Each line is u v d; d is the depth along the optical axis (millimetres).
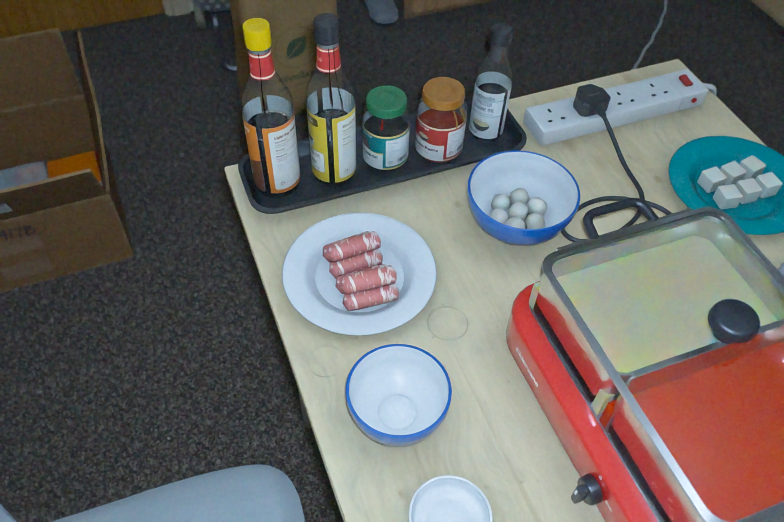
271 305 934
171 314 1810
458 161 1098
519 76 2427
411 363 844
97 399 1662
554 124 1114
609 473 726
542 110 1134
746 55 2524
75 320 1793
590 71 2452
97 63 2423
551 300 800
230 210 2029
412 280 943
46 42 1819
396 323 898
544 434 829
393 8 2578
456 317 926
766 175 1055
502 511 773
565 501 781
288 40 2069
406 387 848
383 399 844
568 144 1131
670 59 2502
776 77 2451
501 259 986
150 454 1583
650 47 2542
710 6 2708
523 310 847
